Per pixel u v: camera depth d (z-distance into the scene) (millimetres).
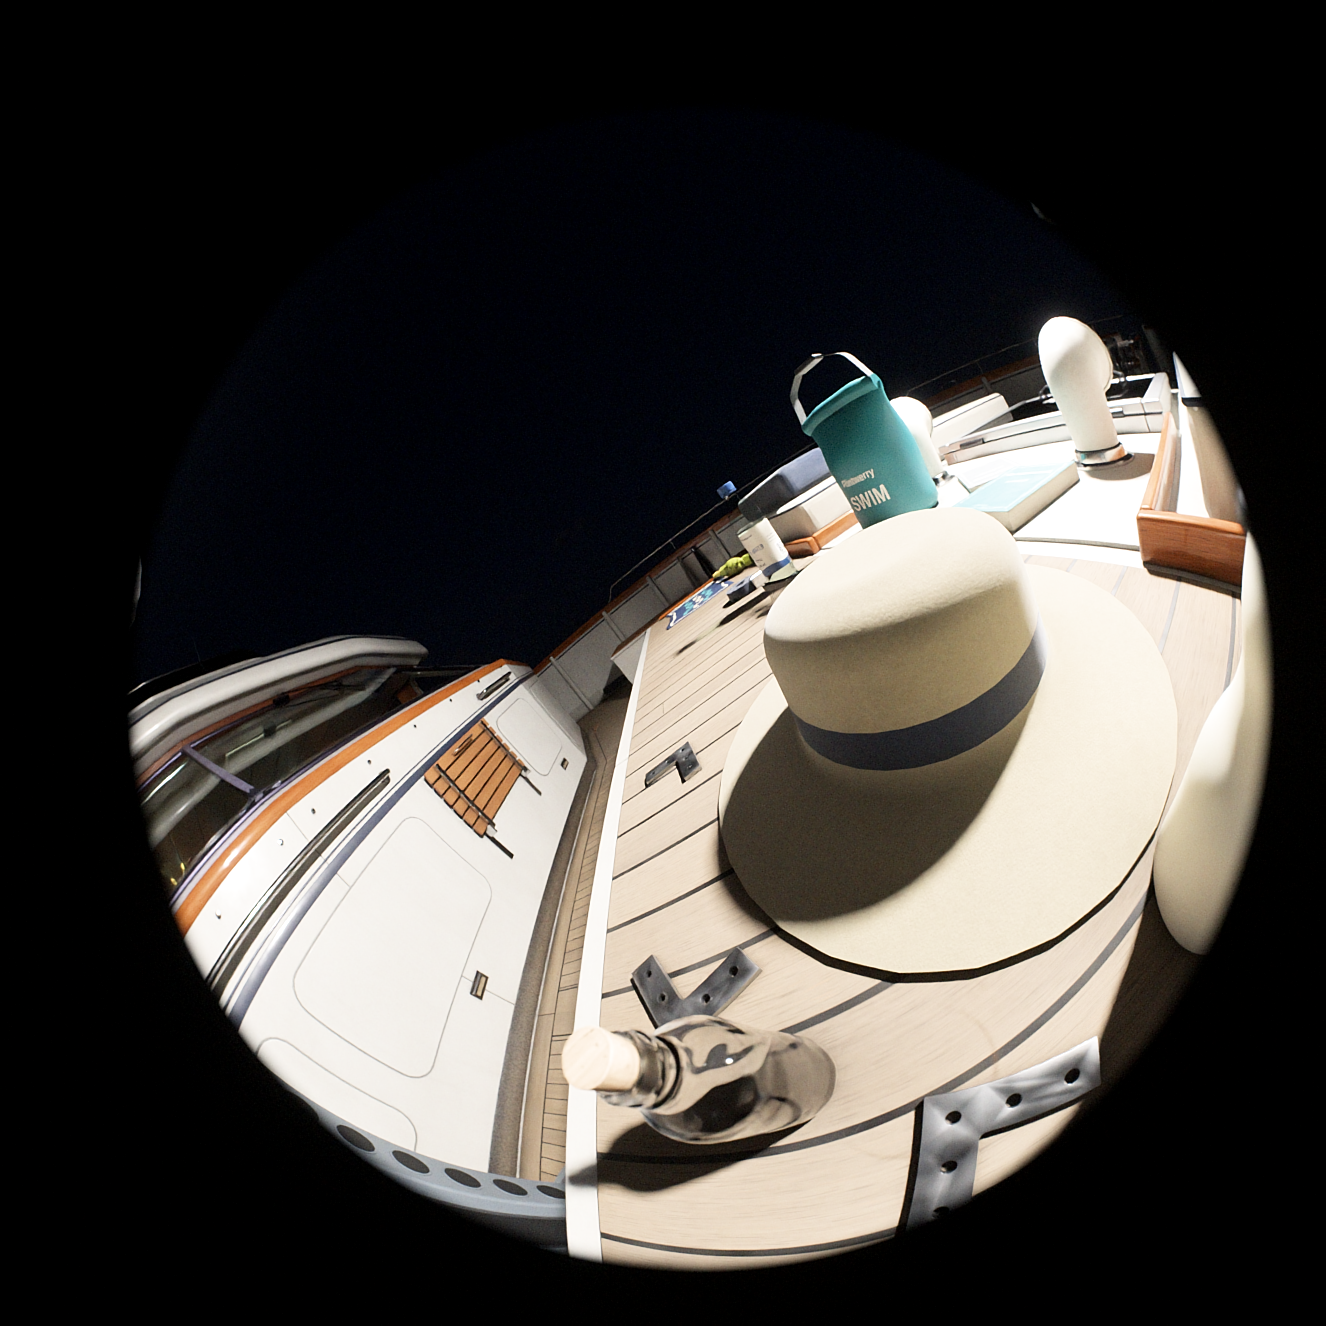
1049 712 104
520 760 1605
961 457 613
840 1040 76
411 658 2732
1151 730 56
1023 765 101
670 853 236
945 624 107
